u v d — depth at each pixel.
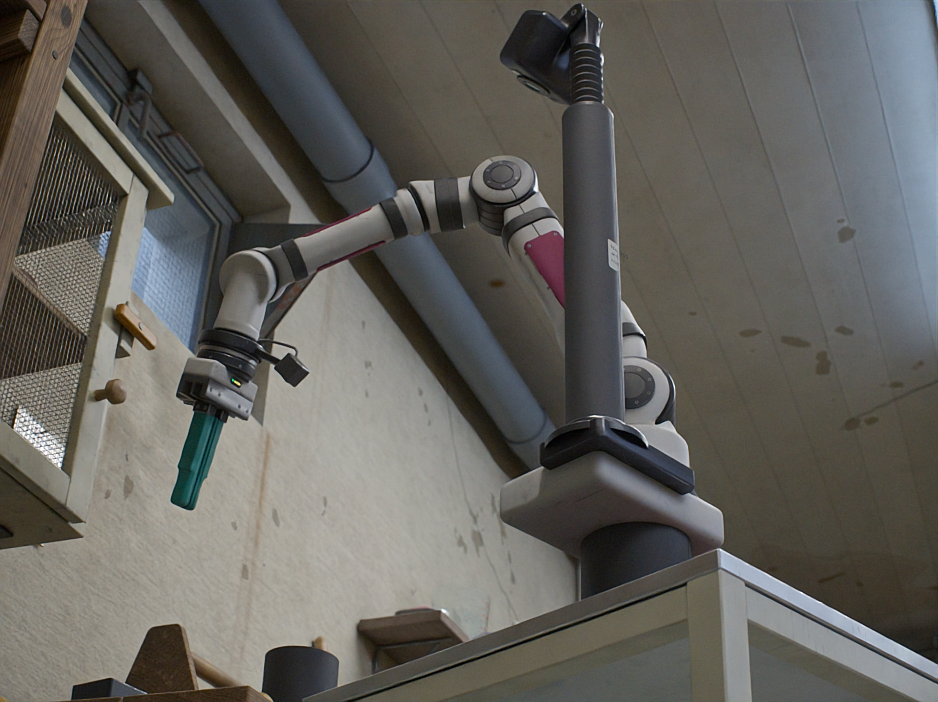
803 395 3.613
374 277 3.006
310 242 1.513
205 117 2.481
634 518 1.251
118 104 2.348
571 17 1.529
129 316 1.526
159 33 2.313
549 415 3.723
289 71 2.484
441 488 3.144
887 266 3.161
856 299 3.268
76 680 1.782
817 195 2.971
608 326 1.284
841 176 2.917
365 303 2.935
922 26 2.558
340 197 2.745
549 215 1.495
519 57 1.510
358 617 2.620
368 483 2.779
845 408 3.659
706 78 2.701
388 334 3.019
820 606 1.044
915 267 3.160
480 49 2.659
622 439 1.208
